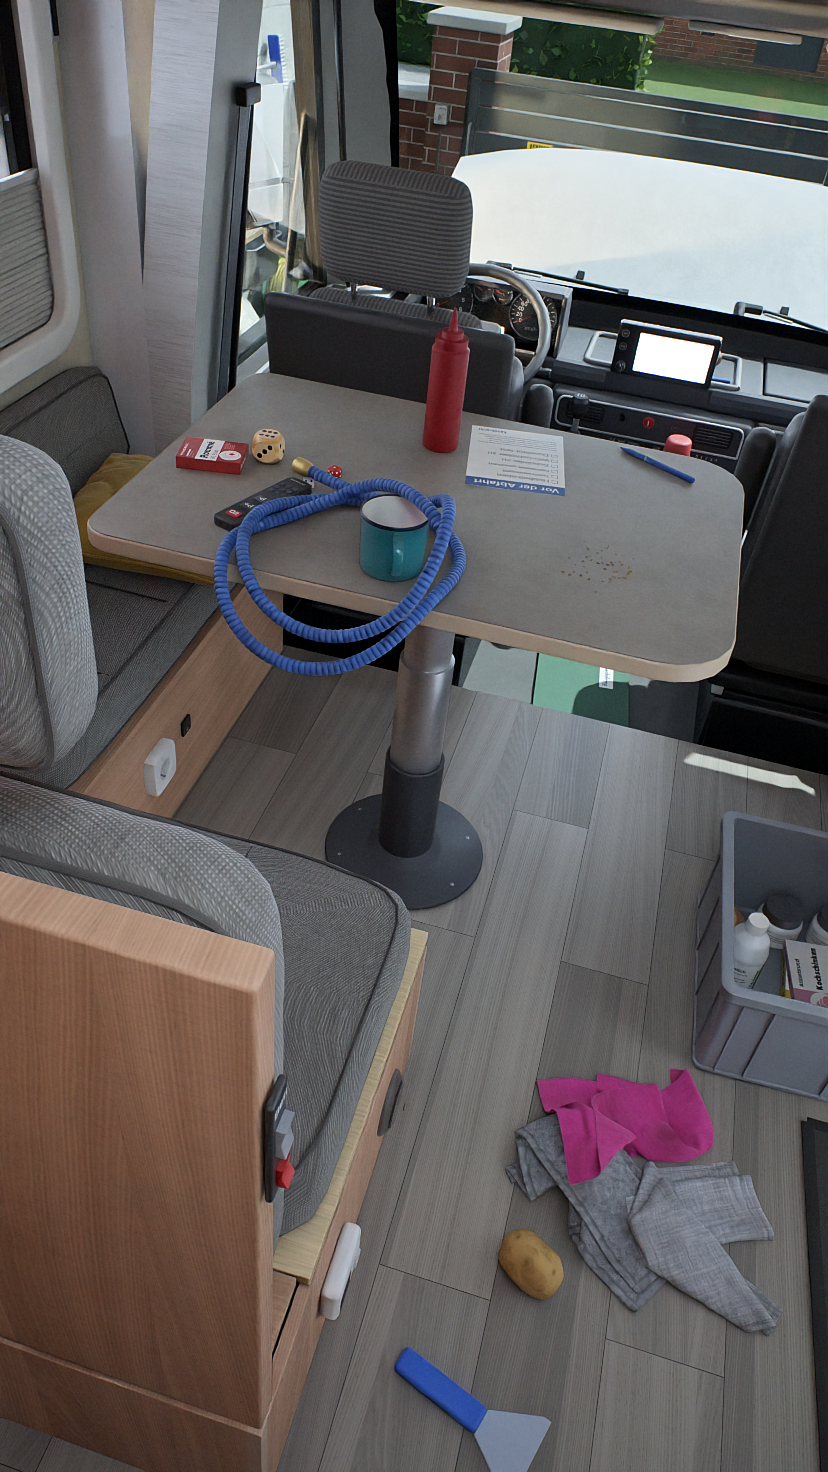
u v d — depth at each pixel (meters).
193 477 1.462
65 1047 0.629
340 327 1.835
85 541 1.813
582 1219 1.430
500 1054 1.647
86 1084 0.651
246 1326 0.829
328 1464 1.209
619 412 2.749
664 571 1.382
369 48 2.371
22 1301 0.940
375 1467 1.211
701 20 2.016
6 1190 0.791
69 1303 0.909
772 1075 1.622
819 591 1.974
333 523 1.399
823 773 2.392
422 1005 1.704
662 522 1.487
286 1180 0.686
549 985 1.758
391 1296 1.356
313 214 2.681
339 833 1.971
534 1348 1.324
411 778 1.781
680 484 1.587
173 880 0.594
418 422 1.673
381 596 1.273
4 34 1.674
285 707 2.257
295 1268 1.085
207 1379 0.934
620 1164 1.485
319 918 1.305
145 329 2.041
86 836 0.609
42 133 1.755
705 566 1.402
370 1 2.266
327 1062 1.159
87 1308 0.904
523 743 2.238
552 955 1.807
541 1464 1.229
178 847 0.612
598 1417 1.272
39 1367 1.051
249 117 1.926
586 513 1.487
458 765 2.164
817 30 1.973
